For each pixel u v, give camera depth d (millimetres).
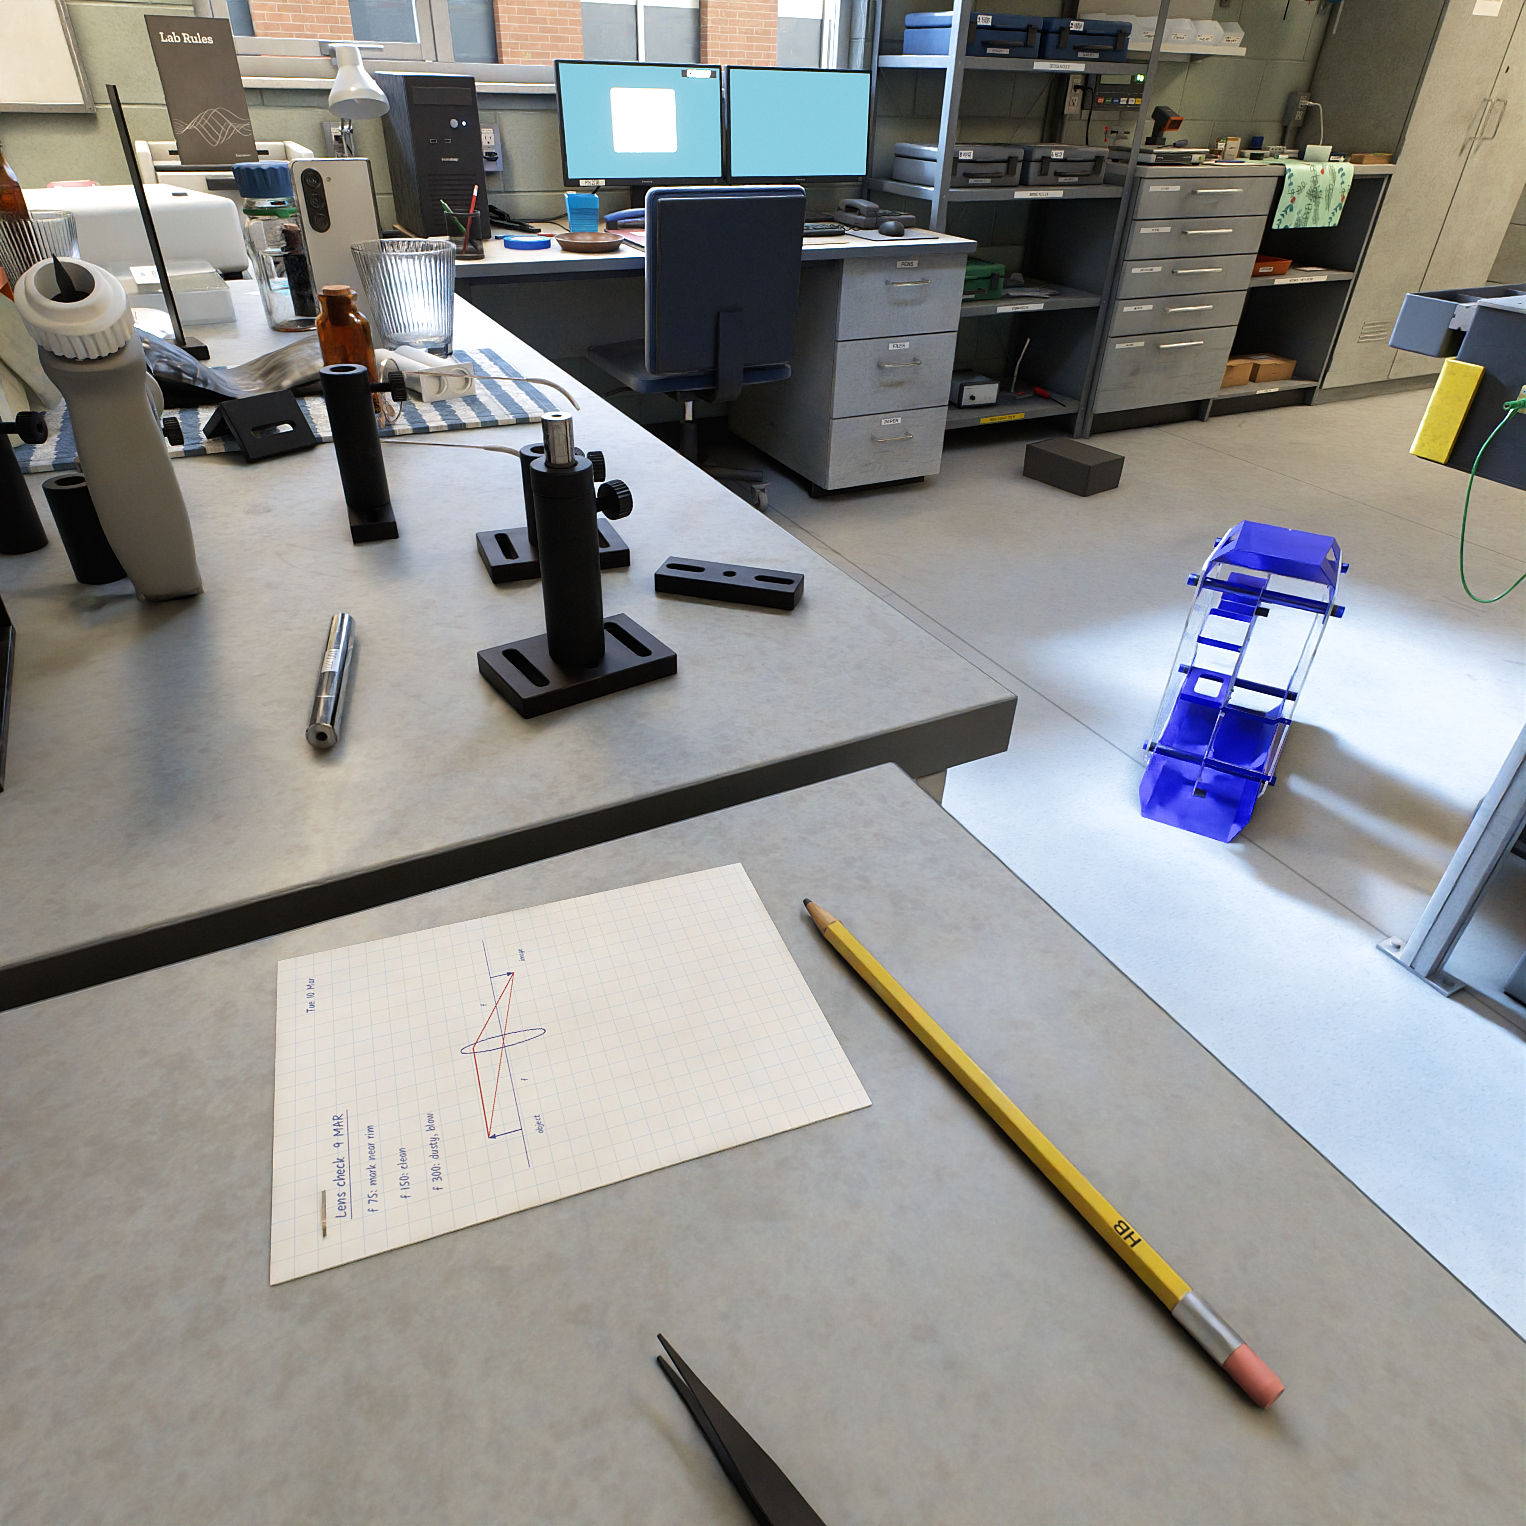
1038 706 2219
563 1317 222
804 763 412
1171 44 3495
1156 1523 194
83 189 1335
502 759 400
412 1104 266
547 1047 282
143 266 1105
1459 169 4053
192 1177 248
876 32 3205
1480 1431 208
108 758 393
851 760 424
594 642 442
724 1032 289
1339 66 3979
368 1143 256
